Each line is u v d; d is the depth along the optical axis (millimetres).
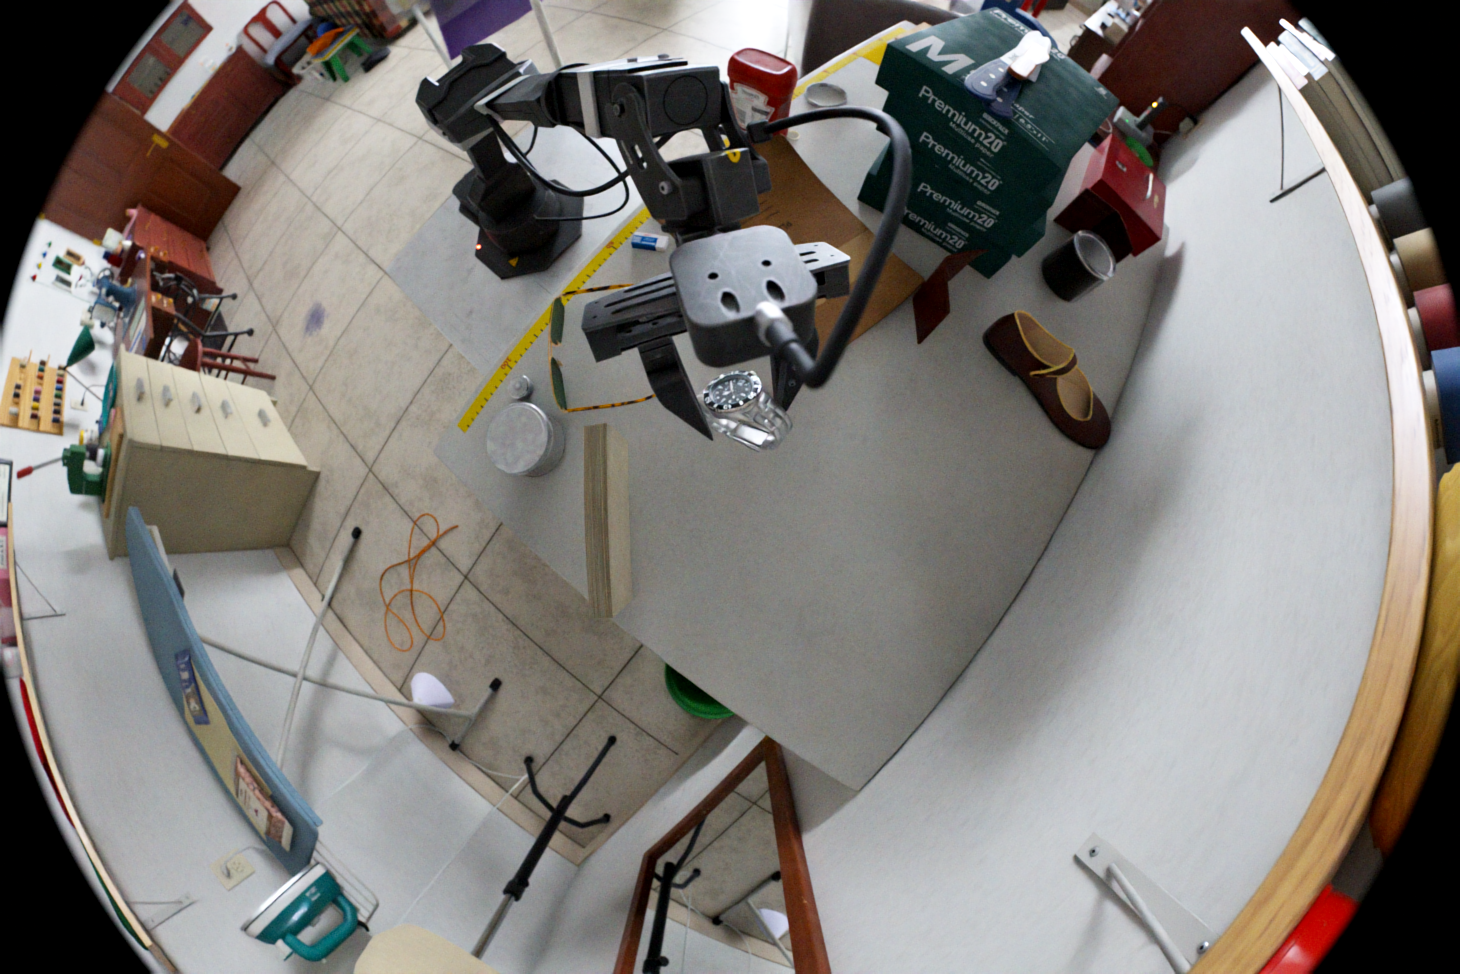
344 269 1335
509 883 695
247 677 745
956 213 443
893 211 103
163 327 703
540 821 1254
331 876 417
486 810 1138
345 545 1295
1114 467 455
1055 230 521
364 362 1319
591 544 397
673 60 156
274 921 233
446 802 1044
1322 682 87
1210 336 347
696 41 1377
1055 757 288
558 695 1282
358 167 1358
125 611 400
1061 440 509
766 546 503
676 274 152
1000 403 510
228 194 1289
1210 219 390
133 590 461
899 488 506
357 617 1286
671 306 214
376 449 1307
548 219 580
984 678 457
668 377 249
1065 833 221
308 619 1153
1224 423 285
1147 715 228
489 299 662
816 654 499
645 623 500
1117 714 257
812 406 509
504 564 1296
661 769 1275
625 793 1271
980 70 264
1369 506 82
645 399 485
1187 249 451
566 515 503
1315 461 151
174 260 872
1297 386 184
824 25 744
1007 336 468
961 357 512
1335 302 123
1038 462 508
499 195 538
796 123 156
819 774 606
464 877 837
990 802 314
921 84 304
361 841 686
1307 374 171
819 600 501
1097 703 286
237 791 384
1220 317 333
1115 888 144
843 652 499
